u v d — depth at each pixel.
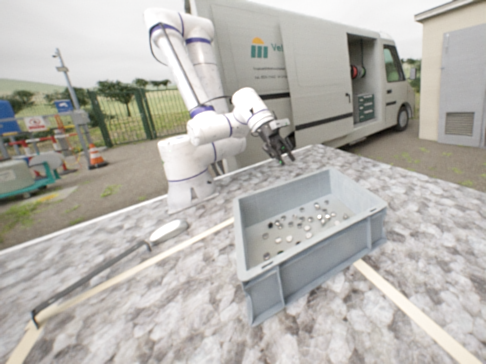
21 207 2.468
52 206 2.501
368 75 3.859
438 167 2.547
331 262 0.424
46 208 2.443
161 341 0.330
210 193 0.800
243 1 1.897
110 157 4.772
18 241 1.856
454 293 0.360
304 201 0.683
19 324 0.380
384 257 0.449
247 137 1.992
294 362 0.289
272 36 2.107
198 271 0.459
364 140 4.117
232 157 1.343
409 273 0.406
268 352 0.303
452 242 0.471
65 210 2.365
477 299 0.347
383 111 3.790
